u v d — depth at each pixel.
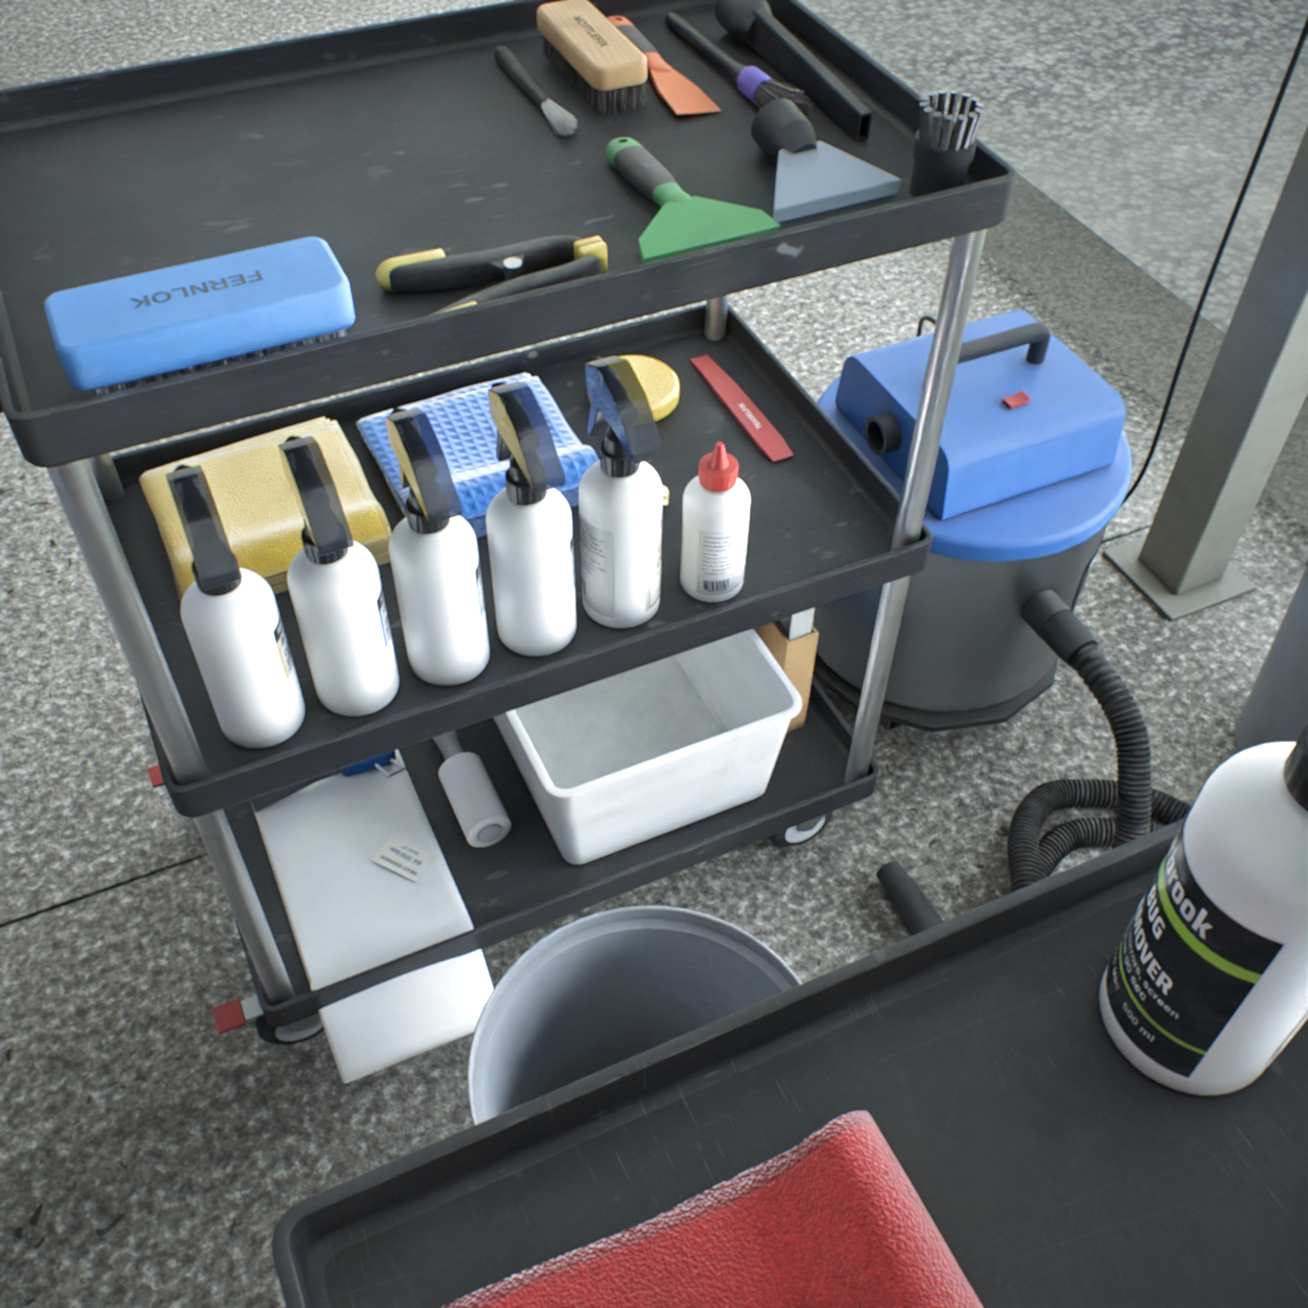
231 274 0.844
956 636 1.595
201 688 1.176
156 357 0.814
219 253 0.967
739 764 1.472
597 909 1.604
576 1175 0.523
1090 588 1.982
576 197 1.026
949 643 1.606
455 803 1.505
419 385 1.438
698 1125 0.537
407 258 0.922
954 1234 0.509
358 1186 0.489
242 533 1.254
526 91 1.130
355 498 1.289
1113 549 2.028
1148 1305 0.493
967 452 1.447
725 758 1.447
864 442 1.588
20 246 0.970
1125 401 2.290
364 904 1.453
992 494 1.498
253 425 1.383
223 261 0.854
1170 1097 0.547
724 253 0.927
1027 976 0.583
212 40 3.203
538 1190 0.518
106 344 0.795
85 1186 1.376
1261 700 1.694
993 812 1.706
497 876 1.484
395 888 1.469
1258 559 2.028
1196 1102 0.546
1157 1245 0.507
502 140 1.086
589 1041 1.318
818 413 1.407
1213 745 1.784
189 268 0.848
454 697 1.133
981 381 1.523
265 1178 1.383
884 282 2.530
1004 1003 0.574
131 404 0.812
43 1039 1.483
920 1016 0.570
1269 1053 0.522
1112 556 2.017
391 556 1.088
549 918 1.448
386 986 1.391
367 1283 0.495
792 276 0.969
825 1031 0.564
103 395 0.804
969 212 1.000
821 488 1.367
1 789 1.712
